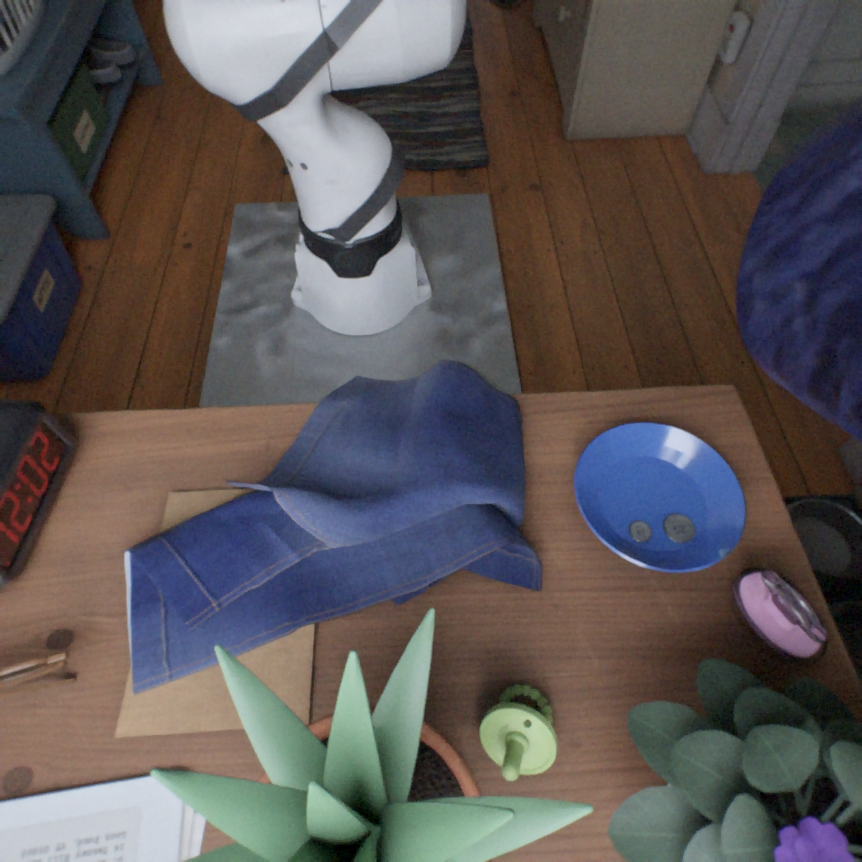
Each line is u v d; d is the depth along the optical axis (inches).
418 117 87.22
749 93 70.93
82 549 18.70
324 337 30.56
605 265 70.63
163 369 62.78
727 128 74.47
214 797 8.11
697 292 68.06
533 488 19.70
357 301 29.16
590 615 17.46
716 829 11.51
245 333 30.75
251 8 18.97
